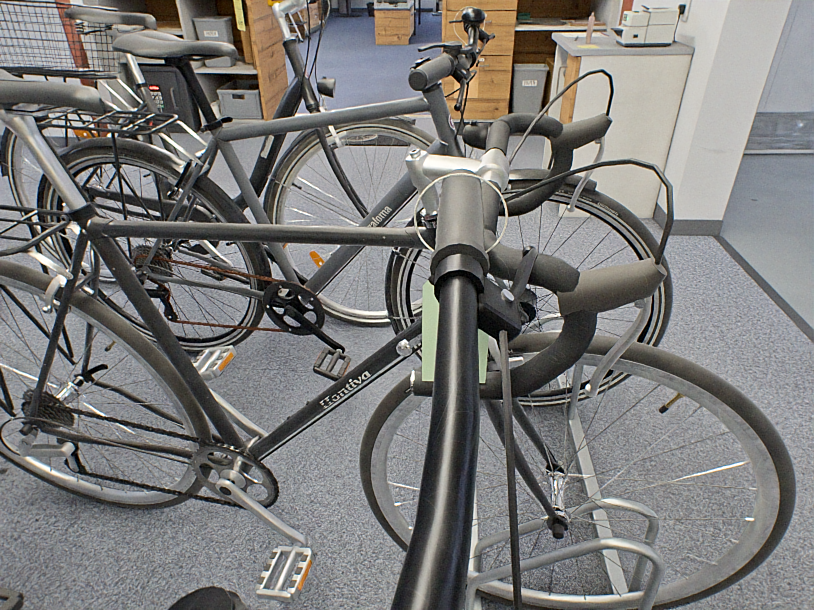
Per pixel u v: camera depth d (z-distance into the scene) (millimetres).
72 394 1183
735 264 2381
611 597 1076
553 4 4174
